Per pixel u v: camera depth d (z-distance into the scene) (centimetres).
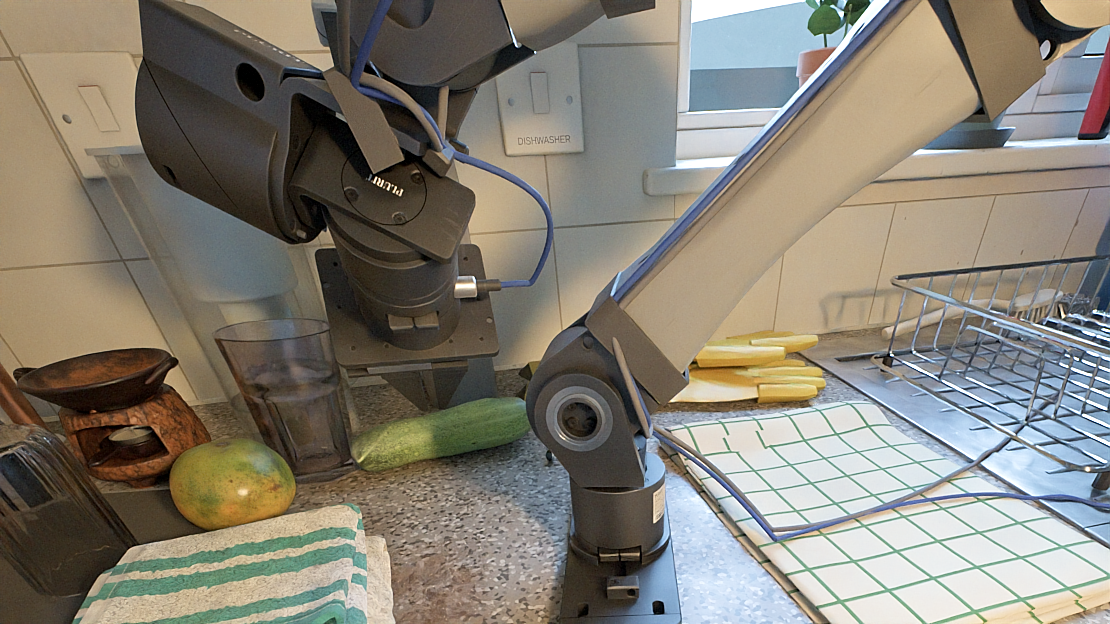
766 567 38.4
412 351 35.7
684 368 29.8
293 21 50.0
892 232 73.7
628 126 60.2
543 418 30.5
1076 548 37.8
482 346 36.8
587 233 65.6
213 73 23.3
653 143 61.7
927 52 21.3
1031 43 20.9
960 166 68.6
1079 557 36.9
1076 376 64.1
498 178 60.4
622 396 30.9
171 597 30.8
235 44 22.8
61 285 57.4
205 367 64.9
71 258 56.3
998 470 47.0
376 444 49.0
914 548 38.7
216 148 24.3
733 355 60.5
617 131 60.3
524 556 40.6
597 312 27.5
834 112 22.6
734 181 23.2
